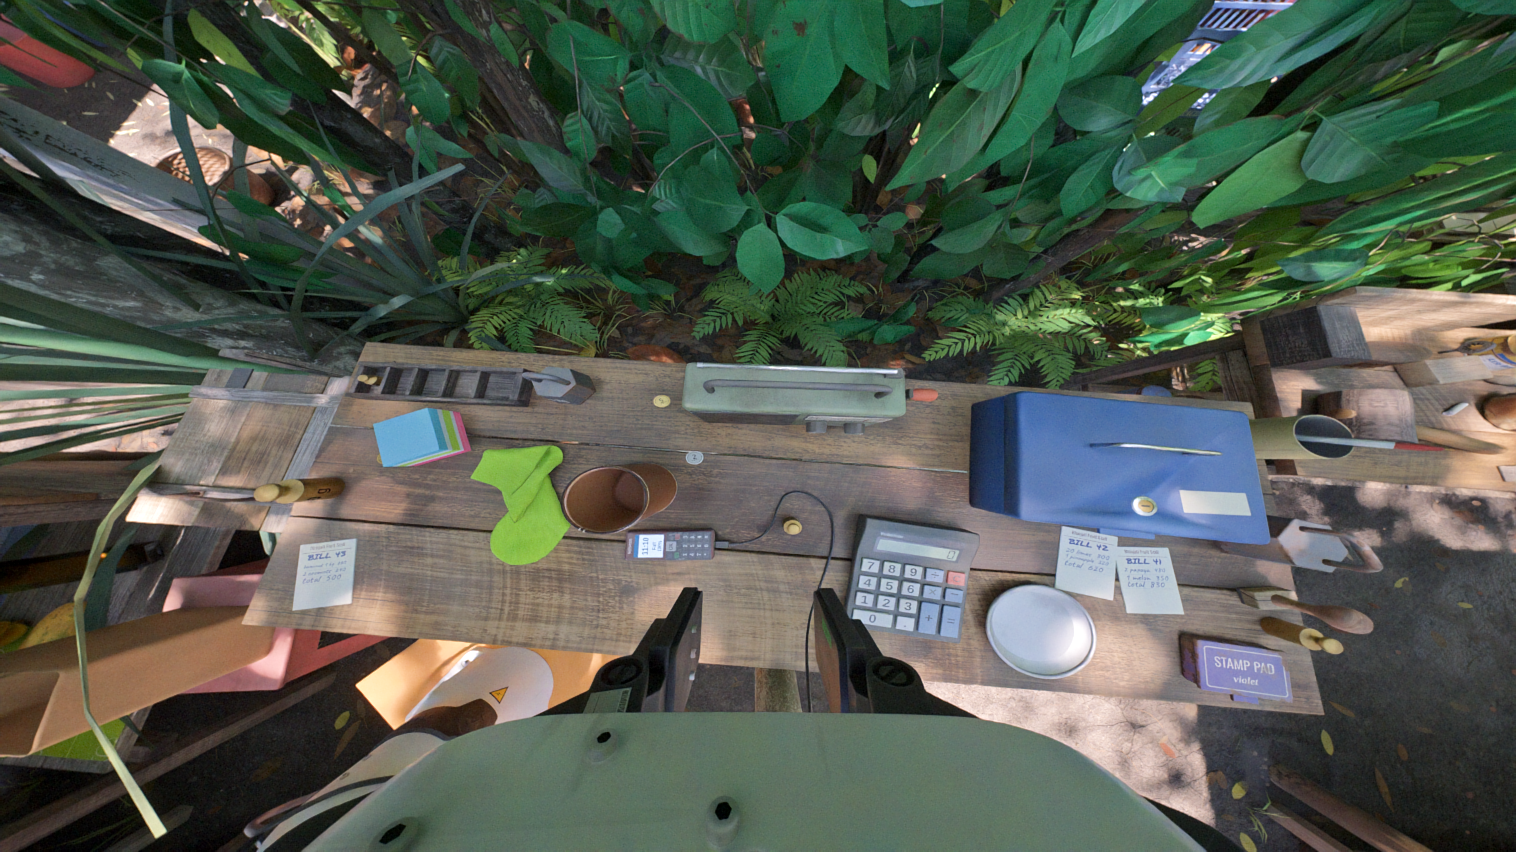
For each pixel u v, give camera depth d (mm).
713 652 373
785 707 336
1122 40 425
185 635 571
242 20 613
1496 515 1146
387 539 401
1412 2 360
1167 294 1167
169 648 555
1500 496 1157
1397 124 489
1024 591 384
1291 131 521
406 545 400
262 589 388
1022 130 457
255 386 656
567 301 1340
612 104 549
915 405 441
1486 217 1036
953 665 370
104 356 929
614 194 640
